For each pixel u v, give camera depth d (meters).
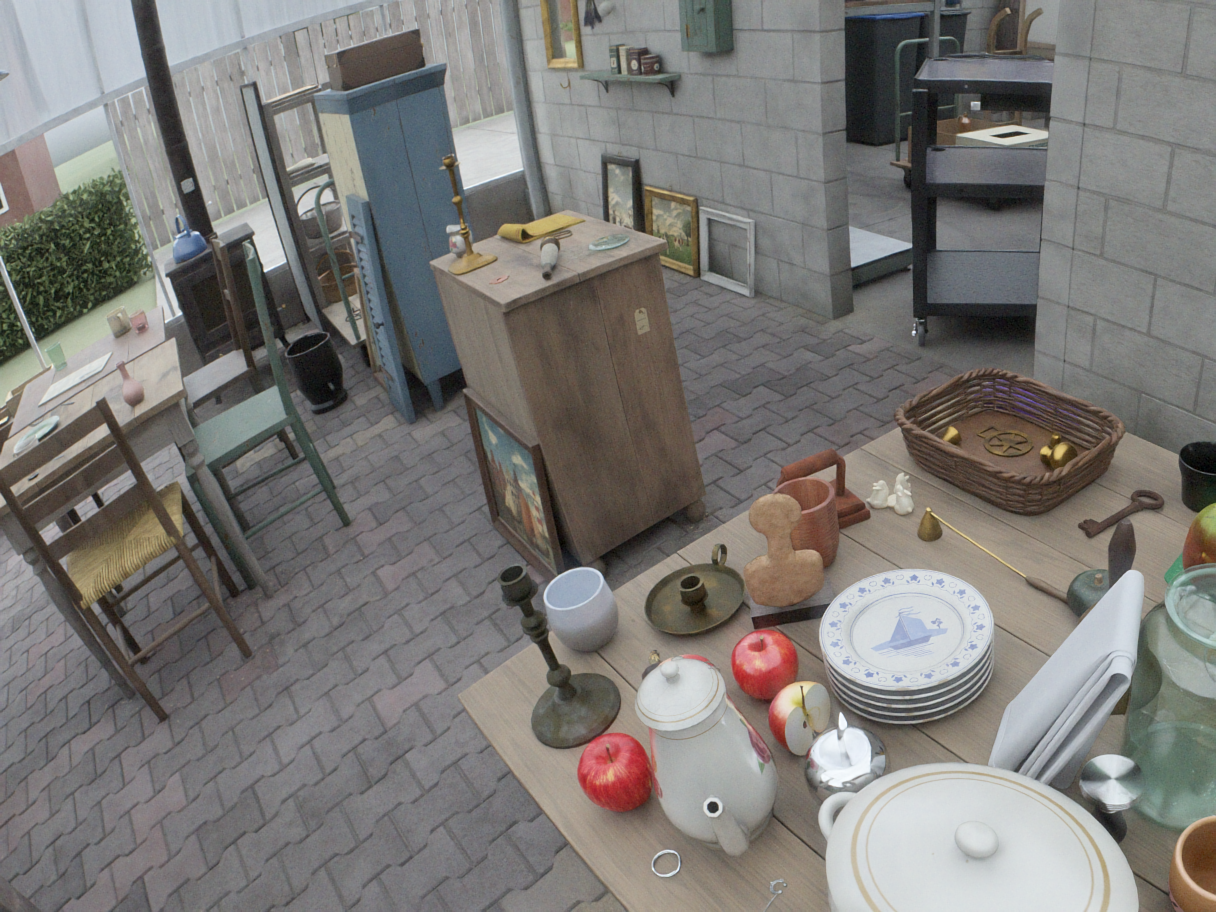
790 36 2.560
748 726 0.719
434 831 1.492
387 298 2.381
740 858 0.752
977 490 1.173
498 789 1.592
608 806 0.730
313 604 1.878
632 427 1.952
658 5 2.801
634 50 2.937
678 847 0.749
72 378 1.428
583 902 1.454
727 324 3.255
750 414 2.747
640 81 2.984
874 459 1.237
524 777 0.771
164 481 2.211
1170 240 2.299
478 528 2.192
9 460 1.101
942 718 0.904
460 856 1.461
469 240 1.604
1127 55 2.014
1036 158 3.109
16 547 1.052
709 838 0.712
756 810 0.725
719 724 0.666
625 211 3.715
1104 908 0.618
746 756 0.703
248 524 2.064
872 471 1.214
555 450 1.784
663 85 3.078
